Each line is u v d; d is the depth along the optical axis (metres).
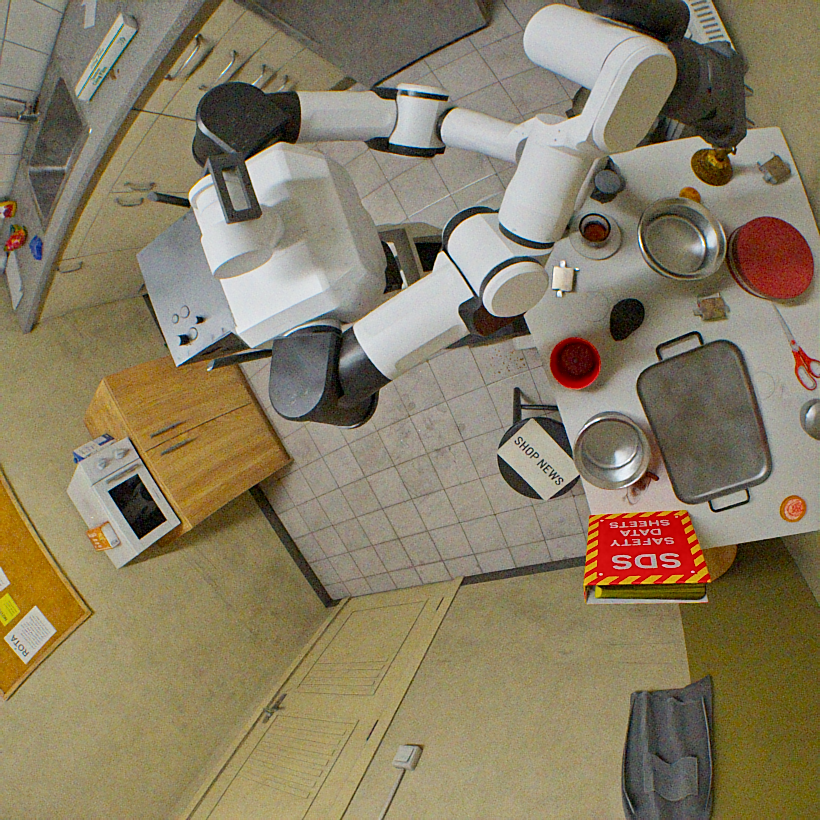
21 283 0.811
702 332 0.640
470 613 1.925
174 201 0.291
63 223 0.634
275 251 0.346
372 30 0.457
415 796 1.183
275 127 0.258
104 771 1.302
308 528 2.432
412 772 1.272
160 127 0.539
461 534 2.083
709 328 0.629
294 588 2.508
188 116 0.560
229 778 1.602
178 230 0.319
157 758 1.548
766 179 0.356
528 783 1.065
